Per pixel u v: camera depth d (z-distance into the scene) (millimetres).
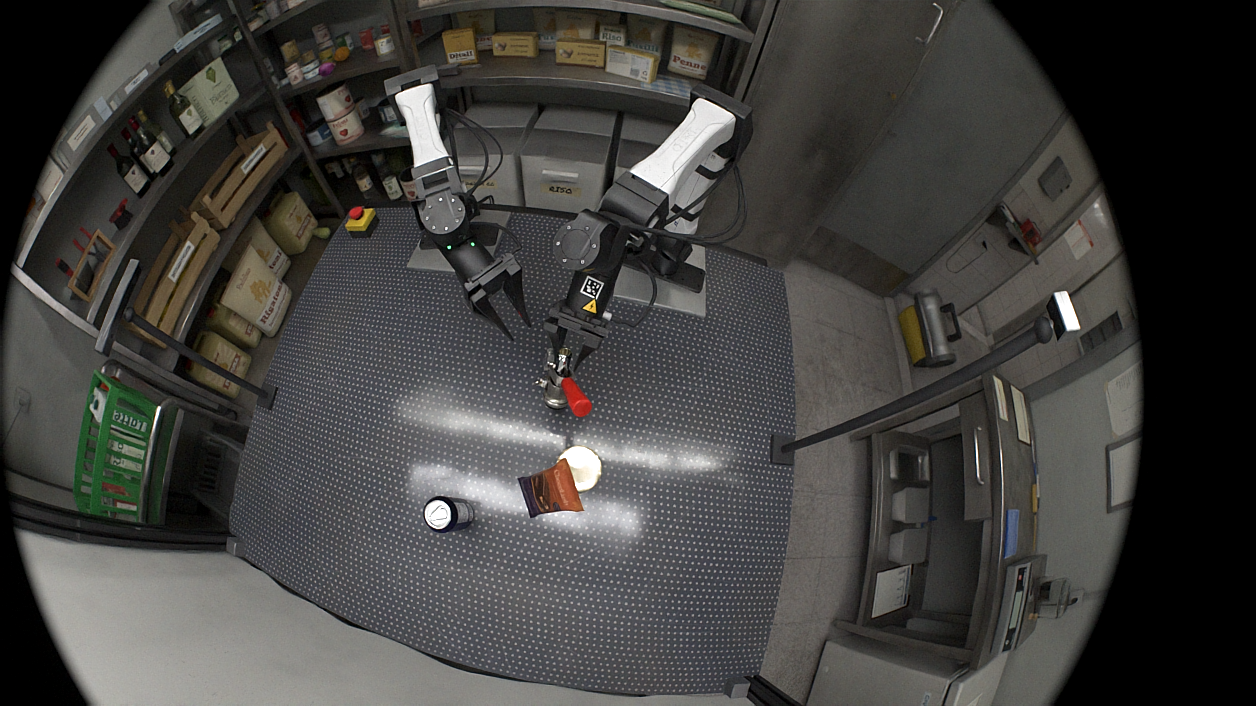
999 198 621
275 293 1241
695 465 660
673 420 687
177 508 936
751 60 645
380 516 609
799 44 532
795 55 575
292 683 262
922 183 890
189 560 375
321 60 826
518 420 679
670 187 384
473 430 670
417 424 669
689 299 760
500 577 585
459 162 1188
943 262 1337
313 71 772
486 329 737
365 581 564
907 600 949
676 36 780
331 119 1008
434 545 598
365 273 784
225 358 1100
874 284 1646
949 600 777
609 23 797
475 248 470
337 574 563
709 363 728
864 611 961
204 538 448
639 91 873
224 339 1080
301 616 459
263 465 621
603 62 886
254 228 1127
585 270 391
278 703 207
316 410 669
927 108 559
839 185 966
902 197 1030
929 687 417
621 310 760
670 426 683
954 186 770
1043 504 395
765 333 758
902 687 530
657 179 386
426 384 696
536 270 788
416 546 595
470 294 527
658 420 686
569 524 621
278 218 1222
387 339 726
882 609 950
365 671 382
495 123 1214
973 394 672
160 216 629
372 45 846
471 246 467
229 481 1077
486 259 475
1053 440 398
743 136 393
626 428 679
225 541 522
